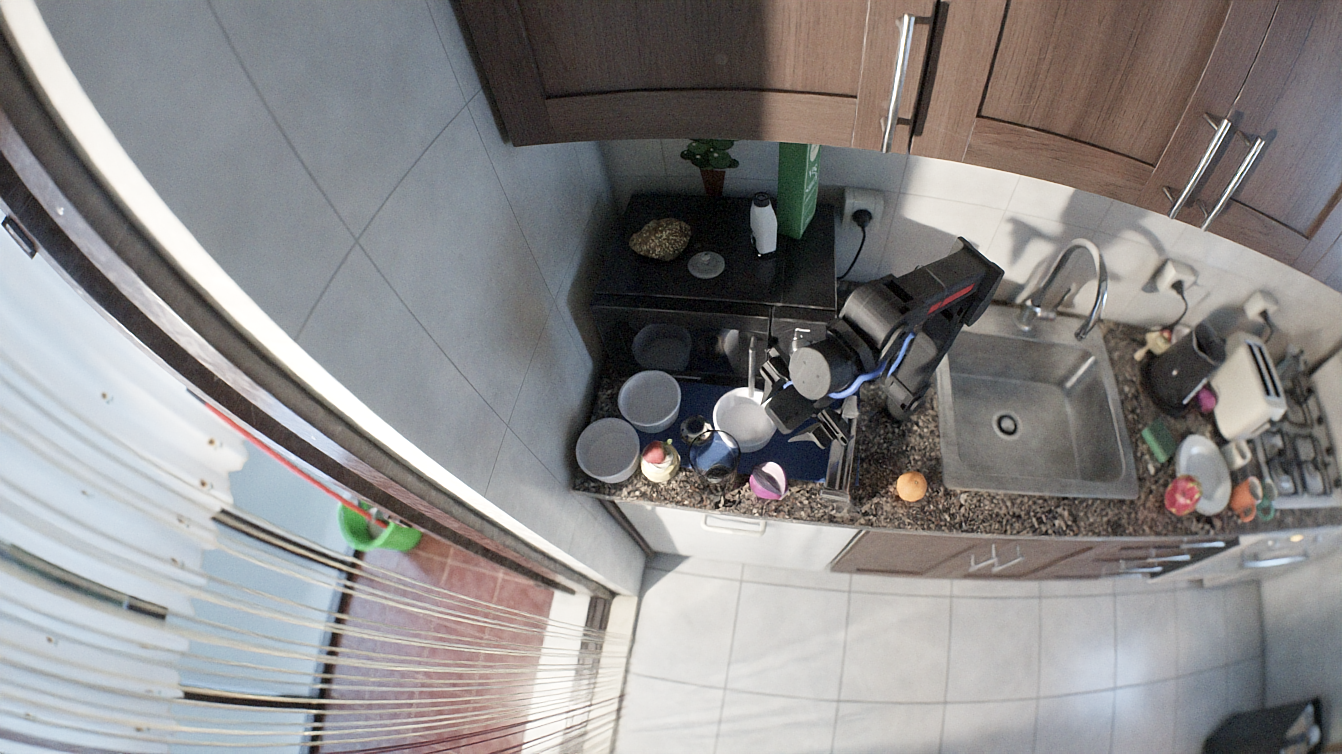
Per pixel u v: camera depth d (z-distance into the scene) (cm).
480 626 169.1
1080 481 88.0
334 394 42.4
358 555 185.2
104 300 24.7
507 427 73.9
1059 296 106.9
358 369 42.0
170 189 18.9
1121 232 84.1
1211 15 22.9
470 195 56.5
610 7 43.3
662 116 55.0
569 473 100.7
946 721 137.9
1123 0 27.7
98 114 11.2
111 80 11.2
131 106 13.5
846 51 44.2
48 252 16.8
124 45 10.9
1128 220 80.7
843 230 106.4
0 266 28.1
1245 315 87.1
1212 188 39.9
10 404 36.3
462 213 55.6
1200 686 117.6
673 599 171.0
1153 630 136.7
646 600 171.4
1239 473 80.8
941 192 91.1
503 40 46.6
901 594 163.7
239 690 111.8
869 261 113.1
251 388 37.9
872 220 96.5
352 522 170.0
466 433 62.8
